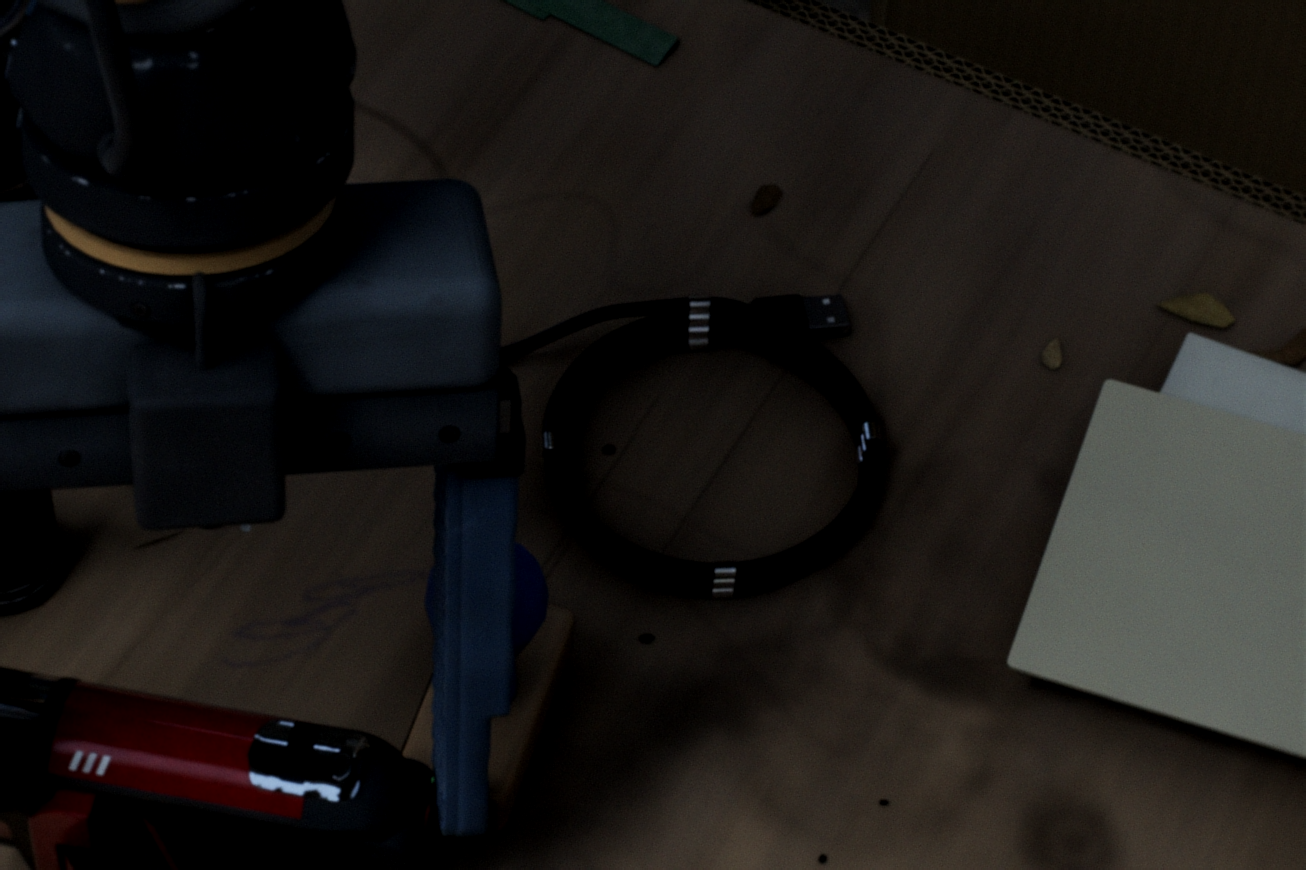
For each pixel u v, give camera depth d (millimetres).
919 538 984
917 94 1091
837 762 937
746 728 942
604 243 1048
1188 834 927
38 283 751
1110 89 1392
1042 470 1000
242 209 722
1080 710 950
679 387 1015
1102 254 1052
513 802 917
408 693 945
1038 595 952
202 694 943
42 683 871
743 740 940
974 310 1037
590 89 1087
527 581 882
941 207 1062
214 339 753
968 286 1042
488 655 835
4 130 813
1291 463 983
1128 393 997
